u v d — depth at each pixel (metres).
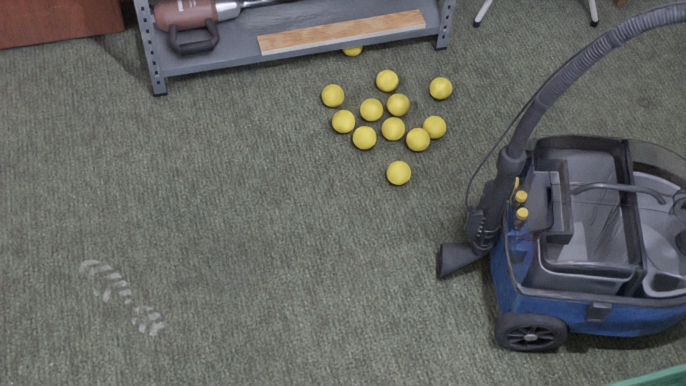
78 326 1.947
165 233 2.109
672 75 2.520
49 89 2.378
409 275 2.067
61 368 1.884
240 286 2.028
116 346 1.922
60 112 2.329
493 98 2.432
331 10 2.479
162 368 1.895
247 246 2.097
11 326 1.940
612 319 1.825
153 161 2.242
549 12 2.663
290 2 2.492
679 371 1.656
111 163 2.232
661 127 2.394
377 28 2.418
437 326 1.988
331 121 2.353
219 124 2.329
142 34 2.178
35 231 2.096
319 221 2.151
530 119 1.553
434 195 2.216
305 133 2.323
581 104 2.433
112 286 2.013
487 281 2.067
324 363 1.919
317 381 1.892
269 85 2.424
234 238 2.109
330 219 2.156
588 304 1.762
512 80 2.478
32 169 2.209
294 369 1.907
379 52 2.523
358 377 1.902
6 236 2.083
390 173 2.191
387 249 2.109
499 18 2.636
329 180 2.230
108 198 2.165
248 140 2.299
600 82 2.489
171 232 2.111
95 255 2.062
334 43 2.400
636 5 2.701
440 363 1.932
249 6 2.408
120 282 2.021
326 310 2.000
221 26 2.419
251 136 2.308
